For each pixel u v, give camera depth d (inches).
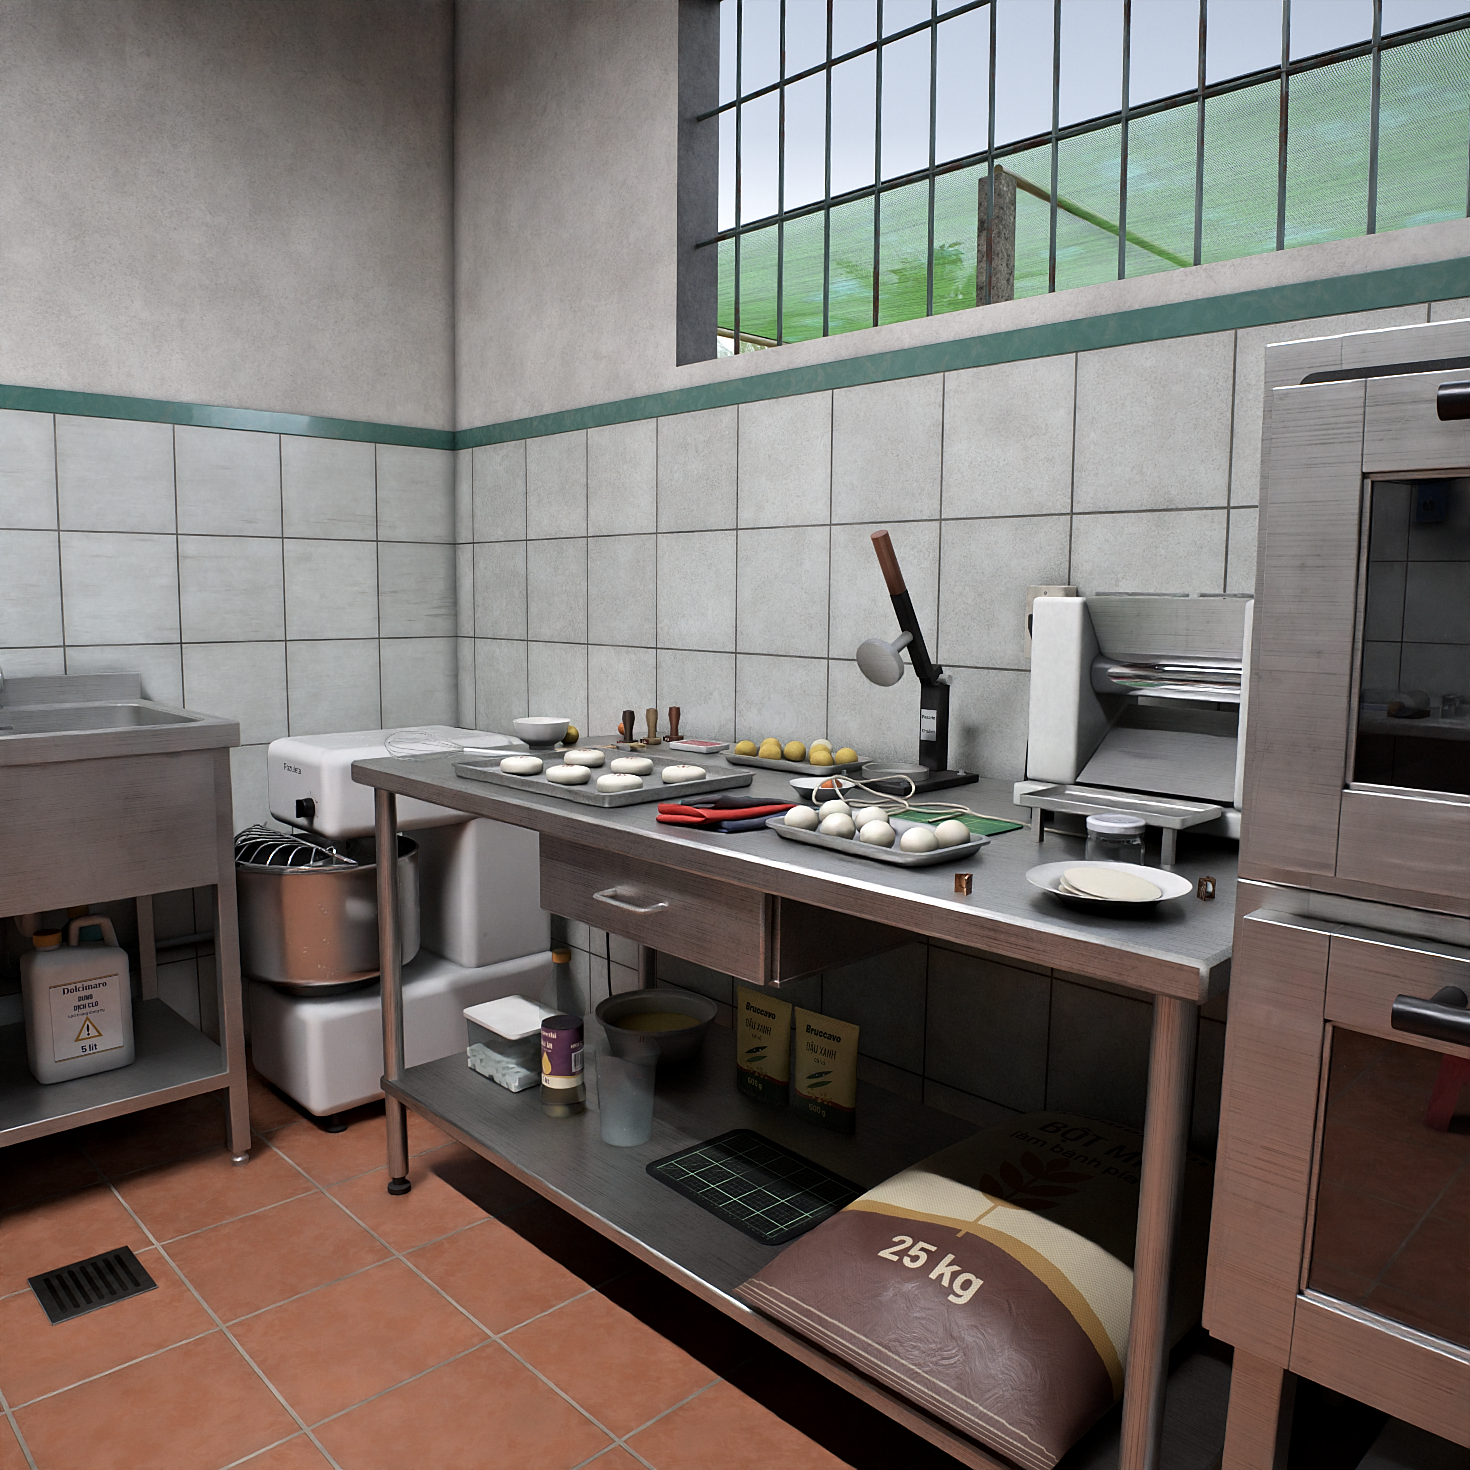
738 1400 61.97
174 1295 70.20
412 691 119.91
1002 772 75.38
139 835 79.20
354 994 94.08
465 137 115.98
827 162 85.17
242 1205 81.21
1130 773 58.11
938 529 77.57
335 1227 78.70
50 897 75.46
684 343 96.06
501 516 115.23
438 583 120.90
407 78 113.32
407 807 94.79
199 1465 55.98
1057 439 70.66
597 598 104.94
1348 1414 60.17
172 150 98.67
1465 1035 25.58
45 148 91.70
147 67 96.45
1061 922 41.65
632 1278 73.42
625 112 97.91
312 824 92.25
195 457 102.43
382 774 76.93
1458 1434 28.21
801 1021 76.96
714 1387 63.02
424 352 117.69
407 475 117.26
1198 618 55.10
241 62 101.93
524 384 111.45
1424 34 56.33
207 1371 63.19
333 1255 75.27
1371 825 28.98
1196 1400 49.13
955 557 76.76
